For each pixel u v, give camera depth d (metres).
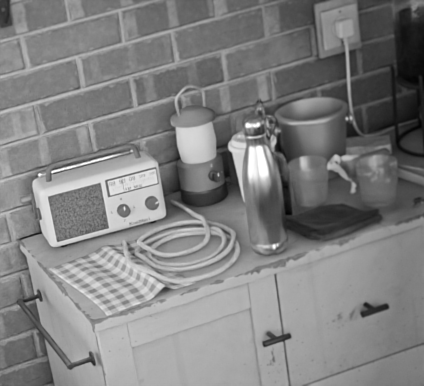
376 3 2.664
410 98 2.771
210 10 2.548
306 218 2.354
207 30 2.561
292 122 2.509
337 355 2.375
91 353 2.228
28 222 2.577
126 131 2.579
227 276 2.234
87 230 2.478
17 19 2.426
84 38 2.483
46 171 2.461
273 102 2.669
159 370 2.268
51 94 2.500
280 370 2.344
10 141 2.505
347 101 2.722
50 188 2.437
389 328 2.393
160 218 2.513
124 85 2.544
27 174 2.545
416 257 2.357
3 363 2.668
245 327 2.297
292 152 2.555
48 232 2.469
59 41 2.468
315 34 2.643
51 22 2.450
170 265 2.305
